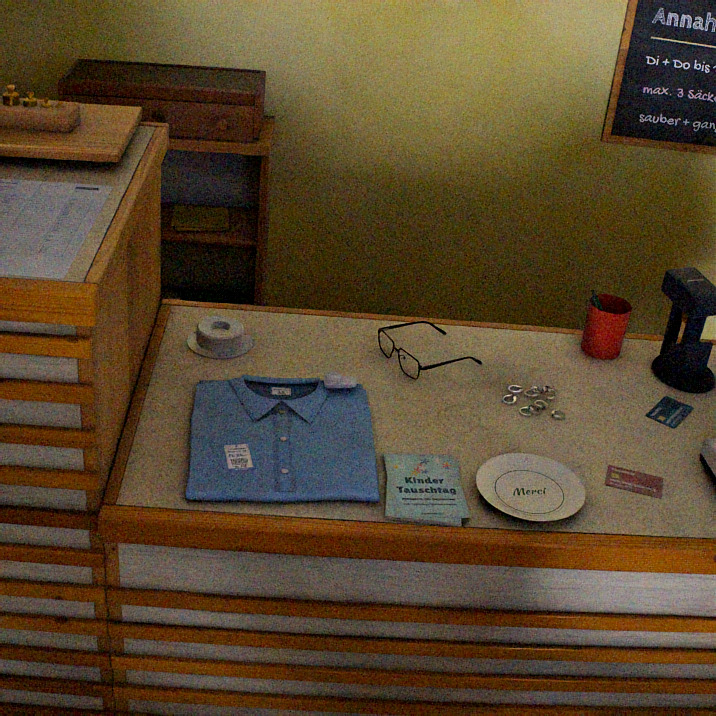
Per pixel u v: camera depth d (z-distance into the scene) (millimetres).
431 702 1633
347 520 1439
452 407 1702
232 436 1551
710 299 1764
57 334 1279
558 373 1825
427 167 2891
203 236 2749
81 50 2696
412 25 2685
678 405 1770
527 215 2971
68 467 1385
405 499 1477
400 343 1862
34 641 1556
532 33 2700
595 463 1605
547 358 1866
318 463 1515
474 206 2954
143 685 1605
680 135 2845
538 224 2986
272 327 1868
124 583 1495
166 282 3050
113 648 1565
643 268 3065
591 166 2897
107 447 1445
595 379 1819
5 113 1562
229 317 1819
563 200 2949
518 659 1575
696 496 1554
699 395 1806
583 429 1682
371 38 2701
